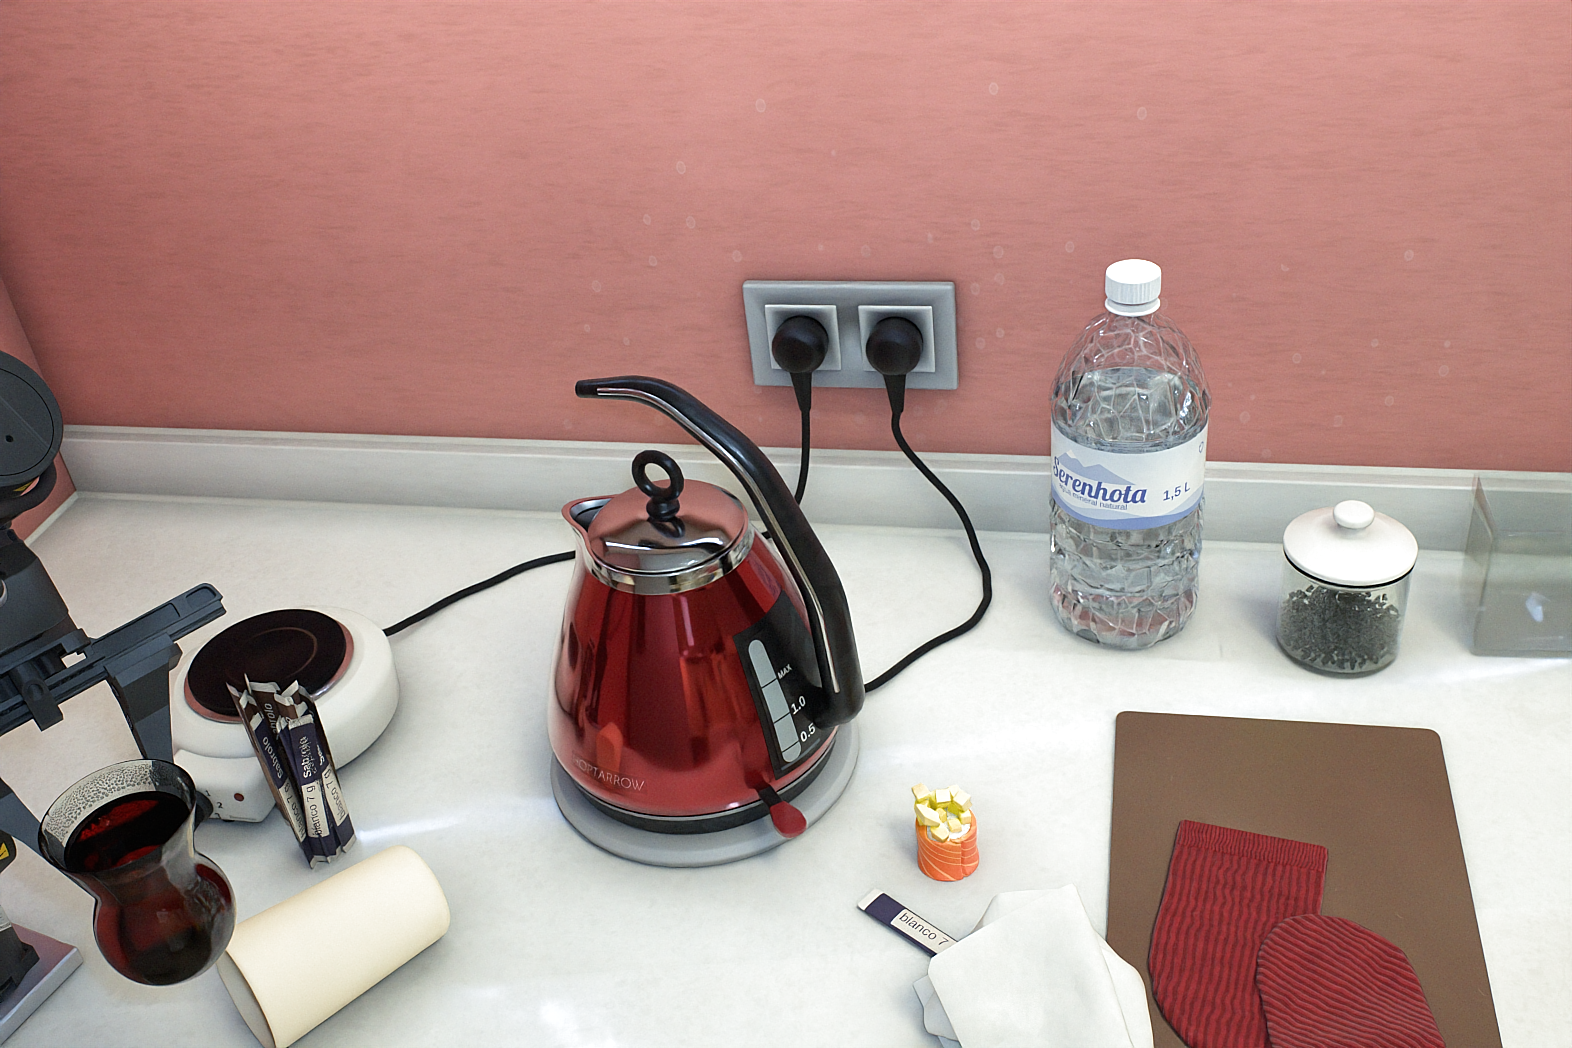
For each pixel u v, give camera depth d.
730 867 0.965
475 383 1.272
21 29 1.174
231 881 0.999
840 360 1.172
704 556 0.909
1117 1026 0.797
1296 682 1.051
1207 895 0.899
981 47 1.024
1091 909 0.910
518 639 1.177
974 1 1.008
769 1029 0.863
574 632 0.947
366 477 1.333
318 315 1.267
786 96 1.073
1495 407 1.091
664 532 0.918
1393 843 0.923
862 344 1.160
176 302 1.292
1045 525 1.209
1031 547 1.207
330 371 1.298
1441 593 1.112
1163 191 1.054
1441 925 0.871
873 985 0.881
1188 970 0.858
